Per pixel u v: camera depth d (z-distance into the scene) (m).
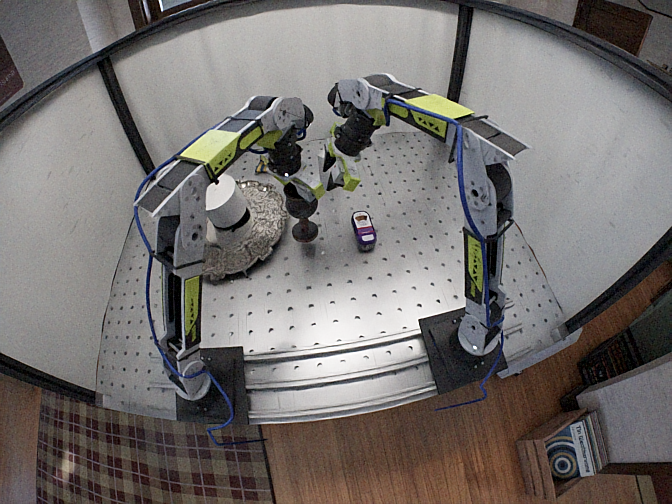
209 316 0.639
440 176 0.943
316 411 0.486
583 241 0.500
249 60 0.770
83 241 0.567
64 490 0.520
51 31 0.430
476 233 0.315
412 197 0.876
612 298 0.375
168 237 0.319
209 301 0.666
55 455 0.647
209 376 0.423
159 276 0.713
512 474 0.791
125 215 0.825
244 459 0.938
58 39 0.479
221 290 0.686
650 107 0.219
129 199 0.855
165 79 0.723
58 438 0.733
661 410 0.355
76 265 0.518
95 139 0.613
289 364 0.570
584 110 0.402
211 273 0.682
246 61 0.769
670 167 0.212
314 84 0.903
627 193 0.336
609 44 0.232
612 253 0.405
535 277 0.673
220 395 0.481
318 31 0.731
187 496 0.754
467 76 0.856
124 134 0.794
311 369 0.563
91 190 0.611
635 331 0.946
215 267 0.706
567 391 1.004
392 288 0.681
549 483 0.575
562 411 0.939
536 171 0.651
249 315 0.656
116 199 0.766
